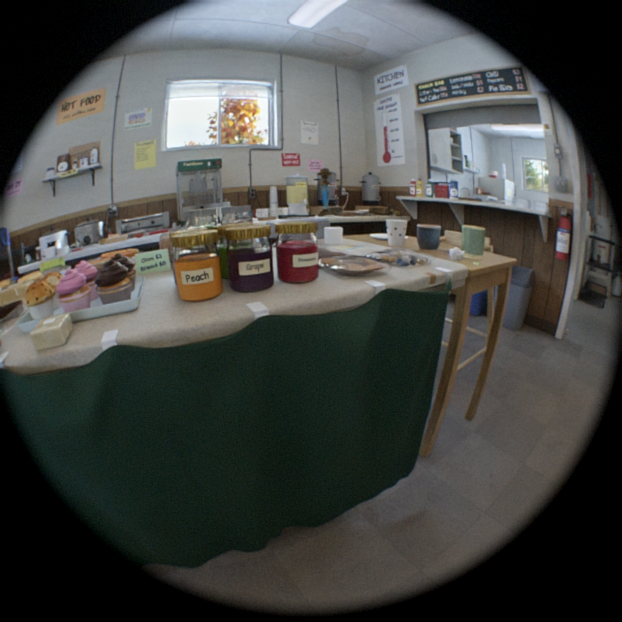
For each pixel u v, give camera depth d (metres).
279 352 0.387
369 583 0.442
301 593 0.425
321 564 0.525
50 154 1.584
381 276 0.516
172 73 1.937
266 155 2.715
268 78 2.418
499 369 1.376
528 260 1.788
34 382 0.206
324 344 0.388
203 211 0.612
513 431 0.905
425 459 0.889
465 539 0.510
